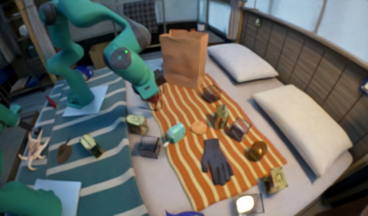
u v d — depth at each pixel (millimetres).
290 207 459
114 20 458
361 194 555
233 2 1244
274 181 470
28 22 807
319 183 506
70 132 763
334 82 671
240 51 1191
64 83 1151
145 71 483
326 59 690
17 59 1849
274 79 1127
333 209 624
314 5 704
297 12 862
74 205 465
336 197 701
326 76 718
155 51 2842
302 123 629
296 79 967
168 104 928
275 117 739
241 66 1045
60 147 683
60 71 682
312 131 584
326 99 748
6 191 250
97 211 471
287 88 840
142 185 573
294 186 522
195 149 699
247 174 592
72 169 597
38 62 1694
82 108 893
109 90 1044
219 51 1240
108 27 2254
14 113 531
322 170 479
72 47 686
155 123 823
